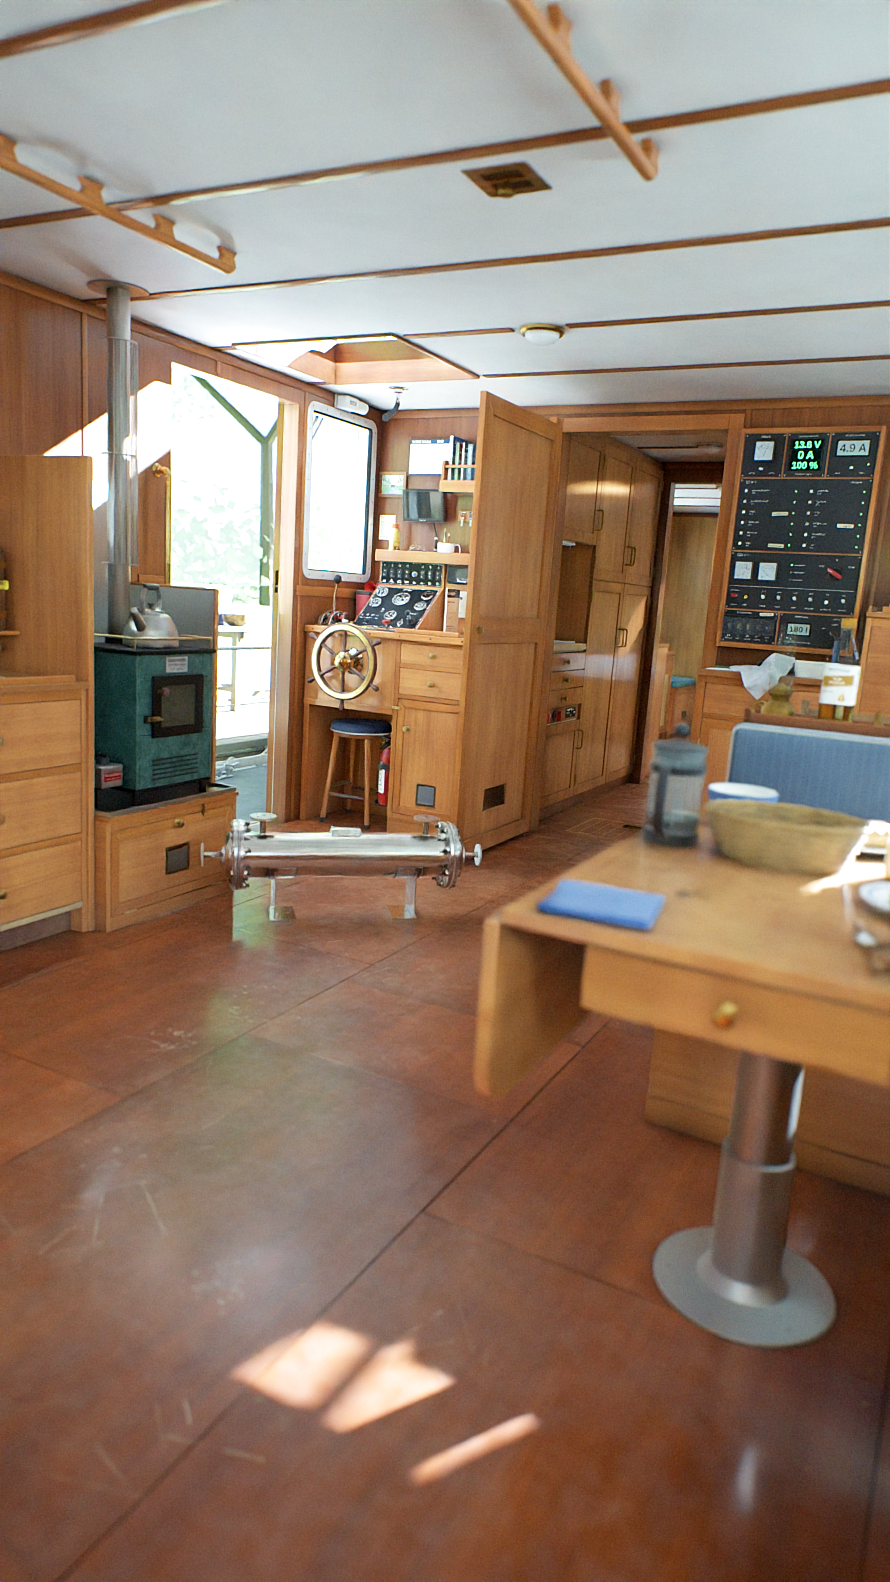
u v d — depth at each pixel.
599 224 2.437
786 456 4.187
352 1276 1.705
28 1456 1.326
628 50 1.676
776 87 1.763
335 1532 1.247
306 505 4.675
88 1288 1.637
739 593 4.351
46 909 3.096
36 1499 1.267
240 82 1.869
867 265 2.604
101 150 2.212
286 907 3.599
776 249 2.529
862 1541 1.286
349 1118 2.208
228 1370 1.487
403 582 5.022
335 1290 1.668
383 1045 2.572
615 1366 1.545
